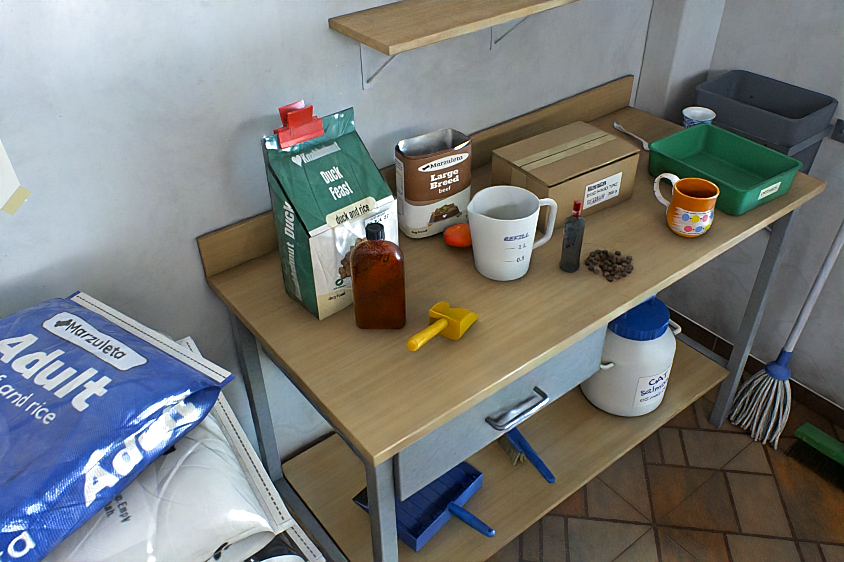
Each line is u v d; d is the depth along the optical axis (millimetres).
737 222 1606
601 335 1417
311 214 1260
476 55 1678
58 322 1069
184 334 1535
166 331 1503
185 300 1495
